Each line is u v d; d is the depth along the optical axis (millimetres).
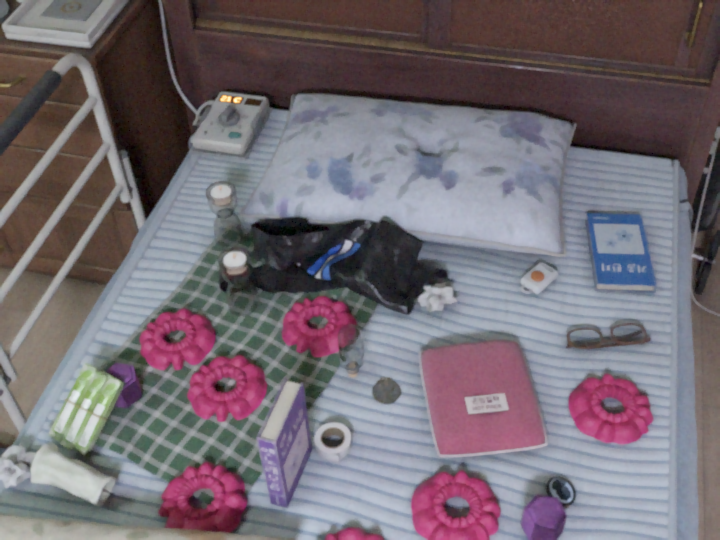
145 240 1629
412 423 1337
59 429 1326
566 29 1691
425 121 1668
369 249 1493
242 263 1425
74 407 1330
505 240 1516
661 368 1394
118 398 1353
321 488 1268
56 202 2034
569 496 1234
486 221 1515
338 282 1535
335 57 1834
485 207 1522
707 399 1999
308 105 1751
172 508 1230
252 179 1740
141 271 1577
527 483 1265
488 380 1331
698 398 2002
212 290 1537
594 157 1755
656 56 1685
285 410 1158
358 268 1489
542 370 1400
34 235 2155
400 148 1617
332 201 1561
